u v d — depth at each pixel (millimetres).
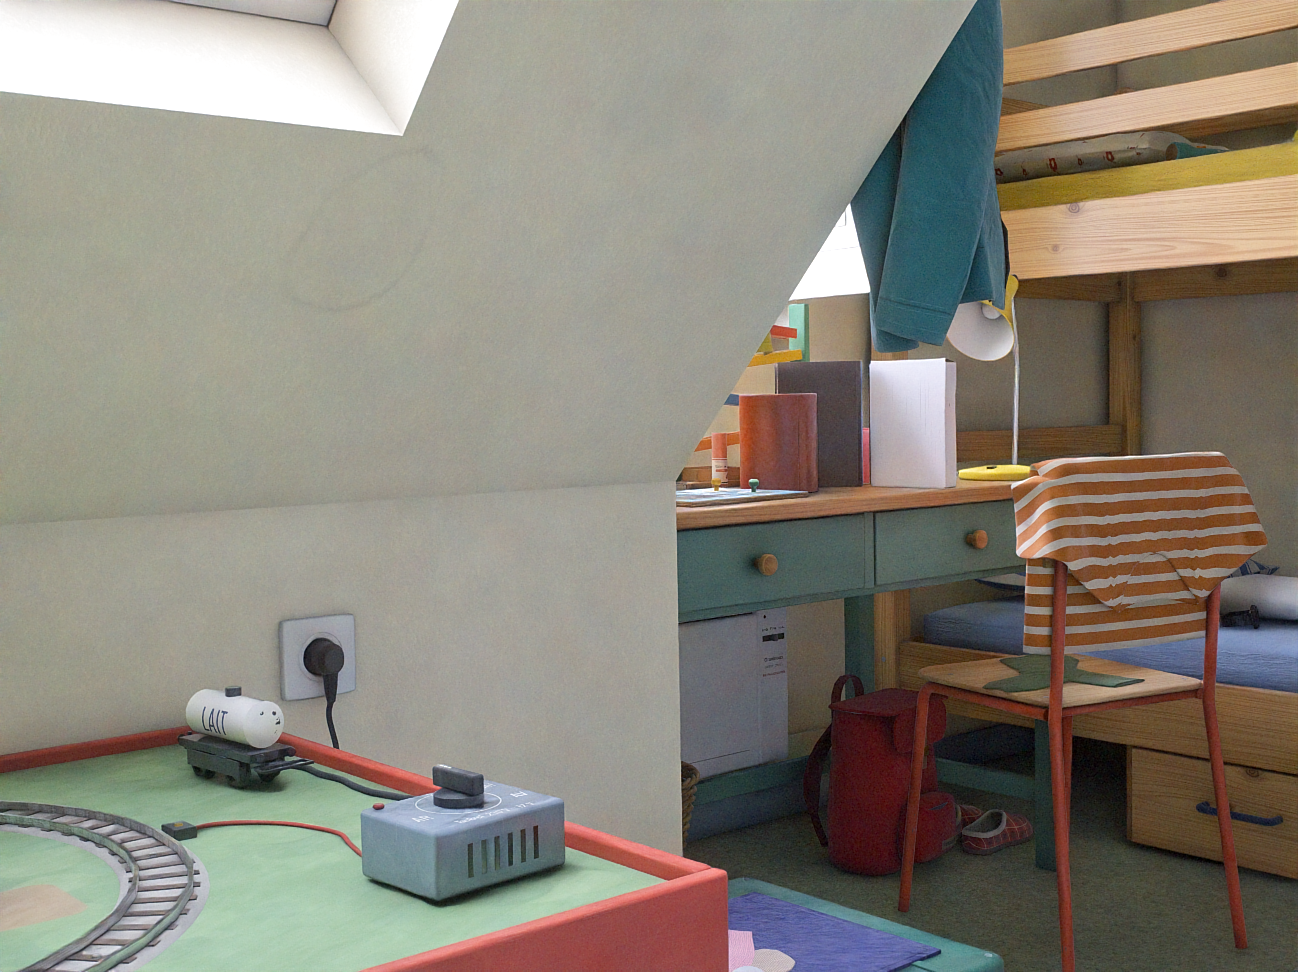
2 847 1130
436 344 1504
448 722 1706
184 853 1072
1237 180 2833
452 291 1461
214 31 1276
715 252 1620
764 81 1466
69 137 1134
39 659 1412
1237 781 2796
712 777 3118
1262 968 2346
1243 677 2848
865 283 3021
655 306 1636
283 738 1426
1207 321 3844
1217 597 2397
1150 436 3980
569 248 1500
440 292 1453
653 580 1895
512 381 1606
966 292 1655
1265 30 2683
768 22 1412
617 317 1617
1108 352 4013
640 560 1880
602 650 1846
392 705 1658
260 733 1279
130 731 1470
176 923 948
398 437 1579
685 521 2172
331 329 1416
